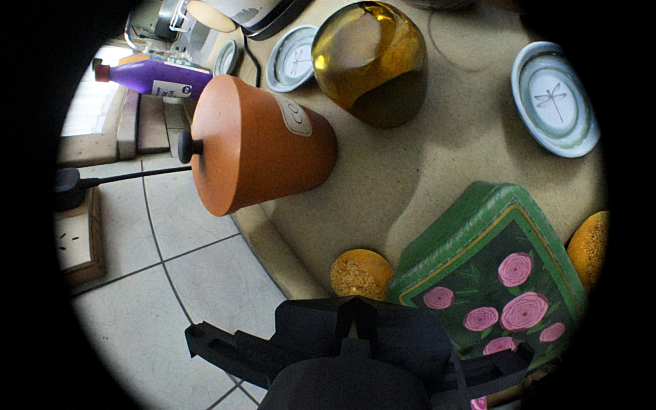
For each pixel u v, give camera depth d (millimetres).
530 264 52
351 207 178
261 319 156
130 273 91
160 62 155
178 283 123
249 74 220
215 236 189
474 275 71
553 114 54
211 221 199
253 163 85
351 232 185
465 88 96
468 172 113
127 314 69
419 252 109
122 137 126
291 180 129
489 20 60
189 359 83
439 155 124
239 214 223
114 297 67
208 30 449
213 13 160
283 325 63
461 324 77
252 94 82
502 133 90
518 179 89
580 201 54
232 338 60
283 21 152
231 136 76
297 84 153
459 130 109
